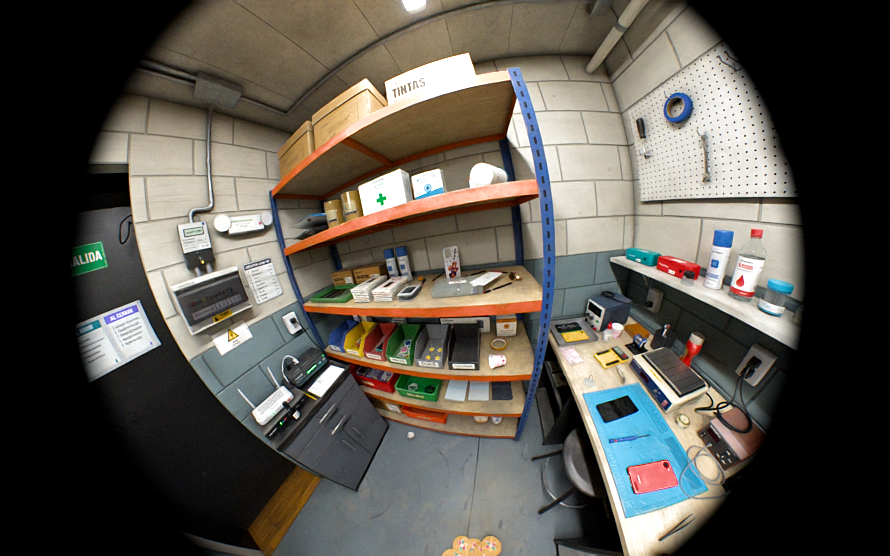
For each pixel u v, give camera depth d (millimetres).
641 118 291
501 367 619
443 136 632
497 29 307
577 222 675
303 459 357
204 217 336
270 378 554
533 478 485
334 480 420
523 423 659
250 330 523
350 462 555
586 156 554
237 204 483
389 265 900
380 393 915
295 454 341
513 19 246
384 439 889
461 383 909
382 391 931
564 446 366
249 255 561
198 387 283
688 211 246
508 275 662
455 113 466
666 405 180
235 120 355
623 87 299
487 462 656
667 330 342
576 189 626
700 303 220
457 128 574
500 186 387
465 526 321
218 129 294
